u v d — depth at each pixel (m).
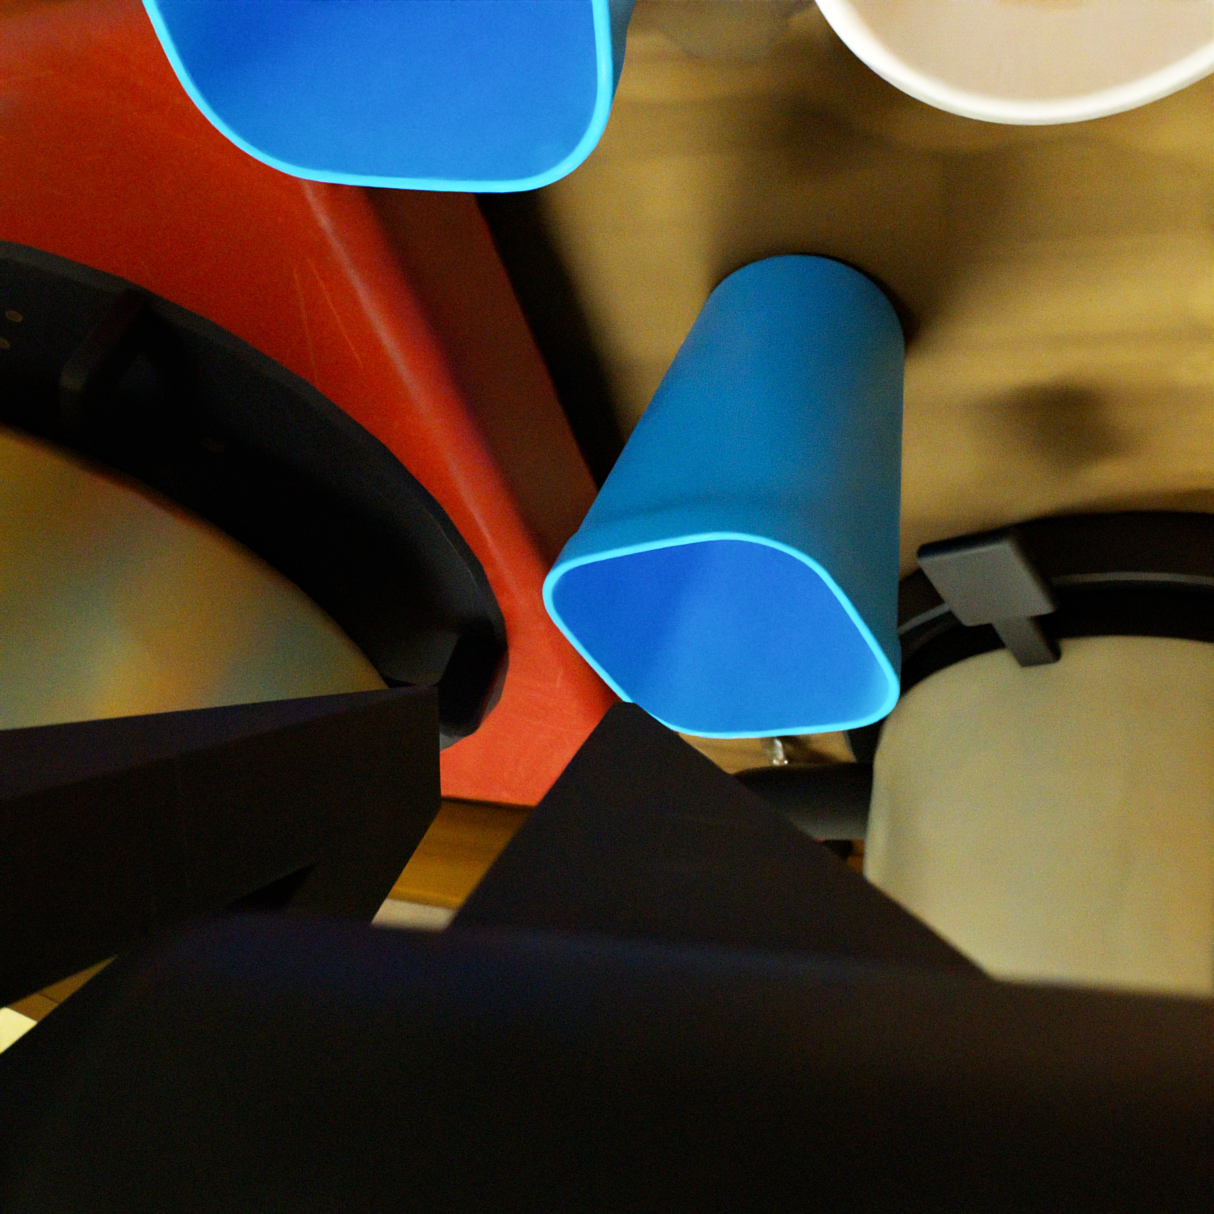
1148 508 0.311
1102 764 0.284
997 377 0.292
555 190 0.285
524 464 0.291
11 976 0.053
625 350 0.319
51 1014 0.069
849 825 0.356
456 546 0.293
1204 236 0.248
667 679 0.272
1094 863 0.273
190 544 0.251
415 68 0.182
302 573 0.323
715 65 0.249
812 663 0.262
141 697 0.233
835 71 0.243
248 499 0.302
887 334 0.269
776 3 0.236
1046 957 0.267
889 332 0.271
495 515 0.286
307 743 0.075
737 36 0.243
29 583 0.231
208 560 0.253
